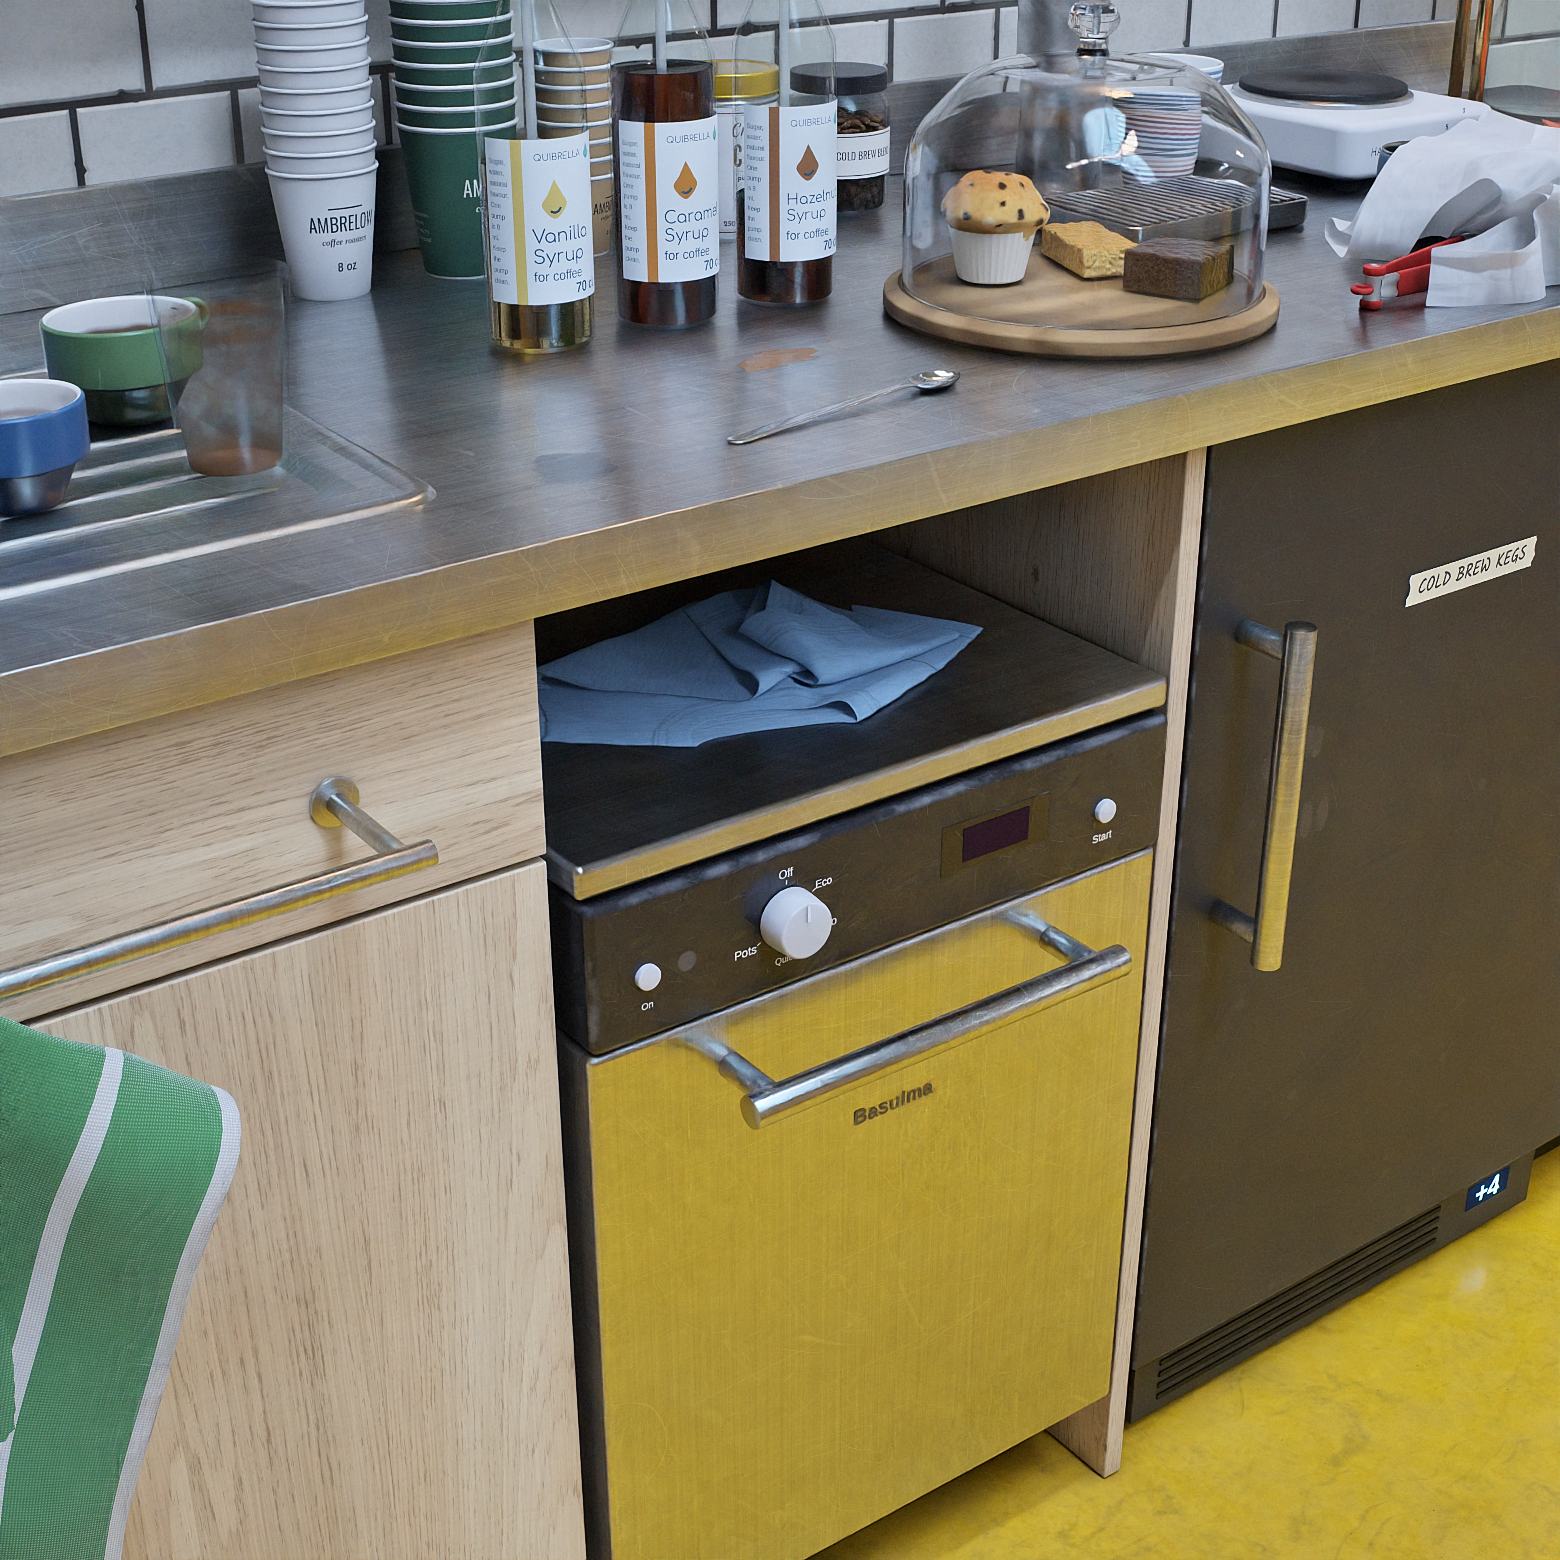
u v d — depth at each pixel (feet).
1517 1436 6.132
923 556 5.597
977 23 6.617
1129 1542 5.798
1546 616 5.773
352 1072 4.036
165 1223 3.430
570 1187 4.543
